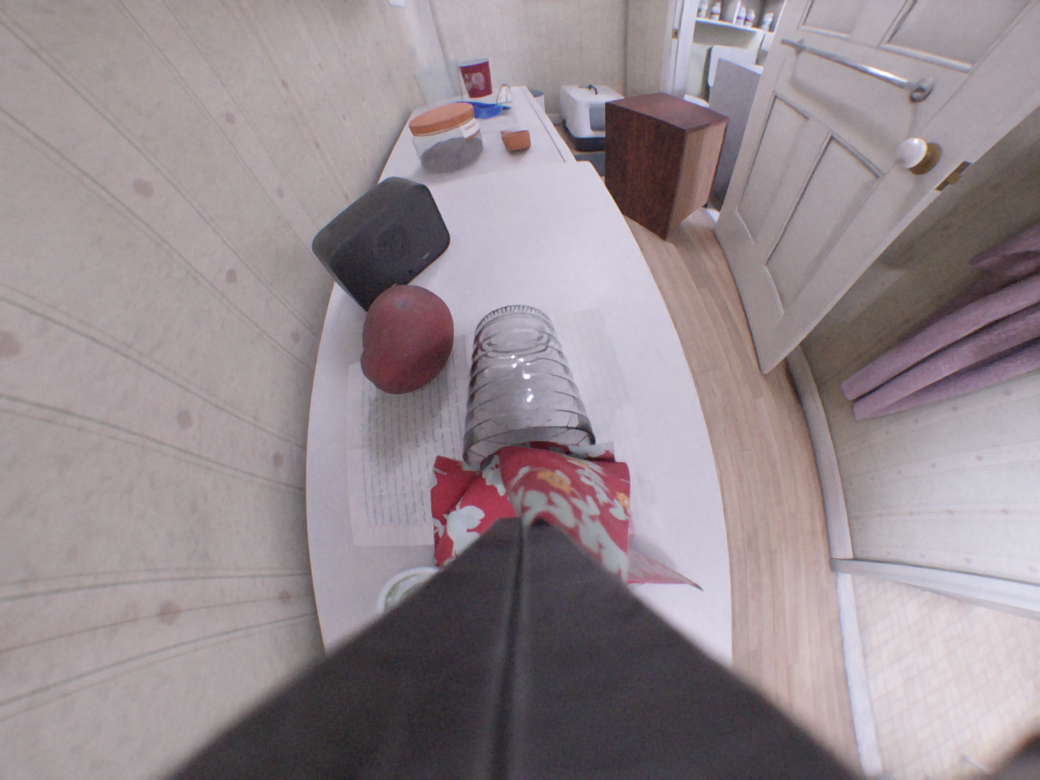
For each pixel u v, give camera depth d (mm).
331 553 218
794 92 441
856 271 442
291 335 279
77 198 54
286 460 245
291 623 170
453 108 385
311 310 319
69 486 52
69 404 57
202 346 156
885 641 446
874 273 476
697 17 787
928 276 318
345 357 295
